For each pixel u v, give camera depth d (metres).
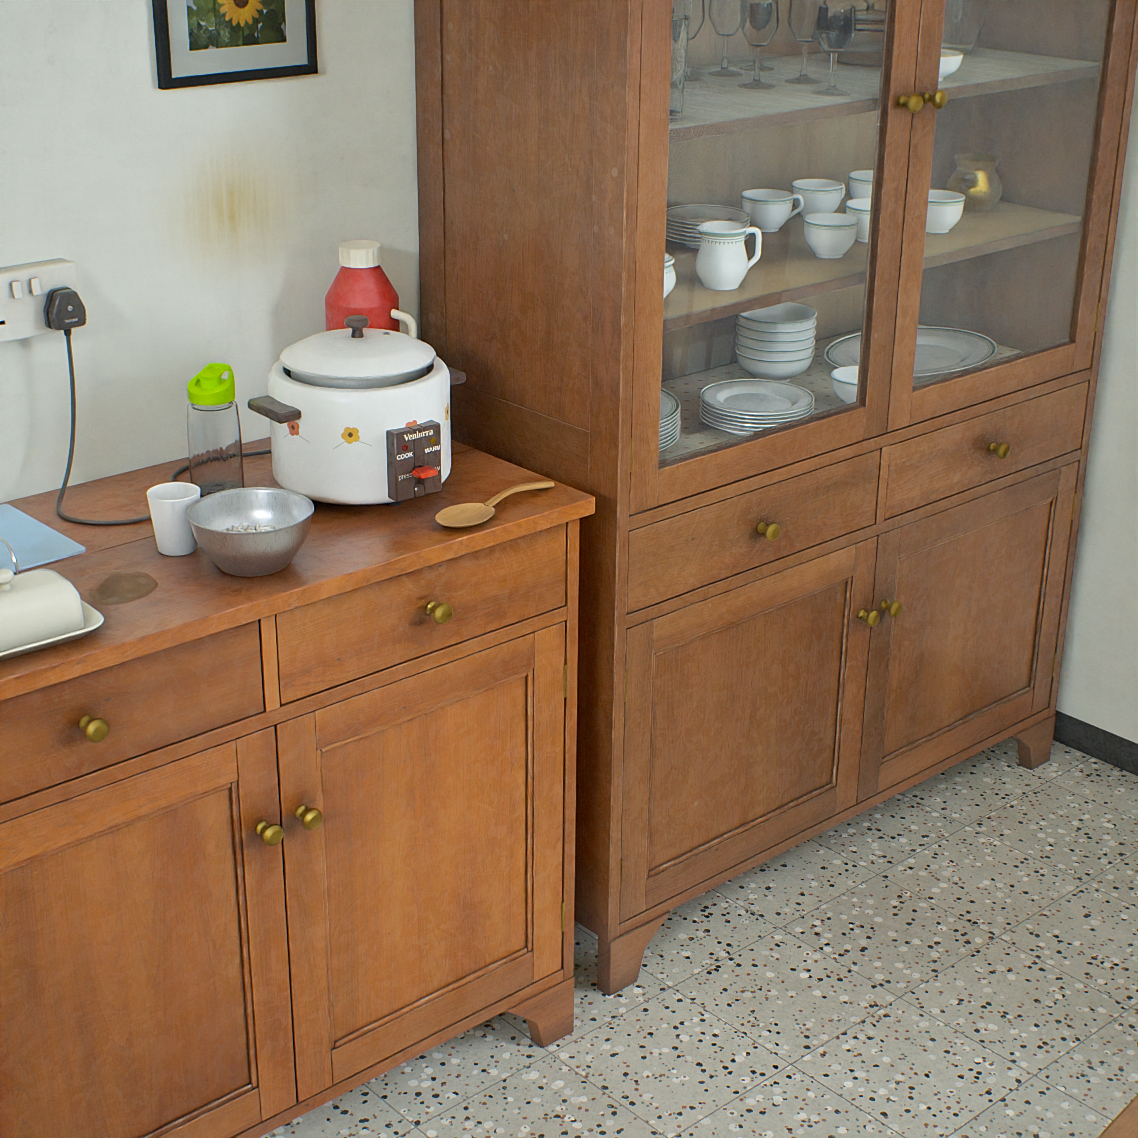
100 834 2.114
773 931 3.048
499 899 2.613
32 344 2.398
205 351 2.576
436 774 2.454
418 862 2.481
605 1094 2.665
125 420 2.524
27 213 2.340
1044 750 3.564
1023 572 3.343
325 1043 2.455
